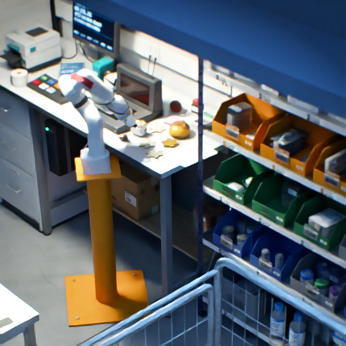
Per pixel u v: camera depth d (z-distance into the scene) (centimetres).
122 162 577.9
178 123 501.6
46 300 549.9
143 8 64.0
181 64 527.6
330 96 53.9
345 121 402.7
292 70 56.1
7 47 574.6
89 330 527.7
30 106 544.1
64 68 568.6
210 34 60.4
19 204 608.3
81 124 519.3
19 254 586.3
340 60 56.8
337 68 56.0
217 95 521.7
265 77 57.1
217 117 463.4
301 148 449.0
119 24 535.2
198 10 63.4
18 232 604.9
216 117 462.9
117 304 542.7
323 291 457.2
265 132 449.5
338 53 57.5
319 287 456.3
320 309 456.3
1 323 392.9
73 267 573.9
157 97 515.2
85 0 67.3
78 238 597.5
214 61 59.9
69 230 604.8
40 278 566.5
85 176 494.7
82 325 530.7
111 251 526.4
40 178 577.4
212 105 527.9
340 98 53.5
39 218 596.4
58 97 540.0
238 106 460.5
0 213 622.6
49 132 560.4
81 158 495.8
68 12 587.4
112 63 532.9
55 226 607.5
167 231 501.4
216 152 490.7
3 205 630.0
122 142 502.5
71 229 605.6
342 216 444.8
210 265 523.2
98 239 520.2
